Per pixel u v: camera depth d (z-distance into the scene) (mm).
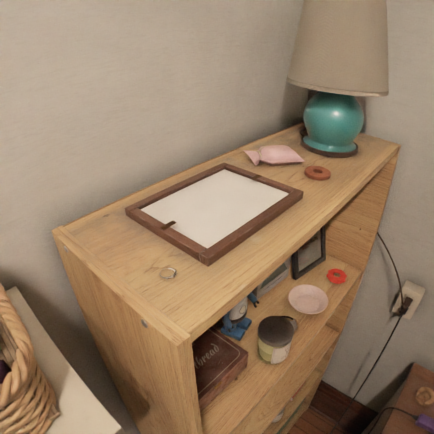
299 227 449
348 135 642
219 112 667
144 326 318
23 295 471
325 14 507
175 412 418
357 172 607
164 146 591
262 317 836
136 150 547
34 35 342
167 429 528
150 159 578
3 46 319
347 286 924
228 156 663
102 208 493
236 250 407
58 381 325
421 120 729
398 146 751
